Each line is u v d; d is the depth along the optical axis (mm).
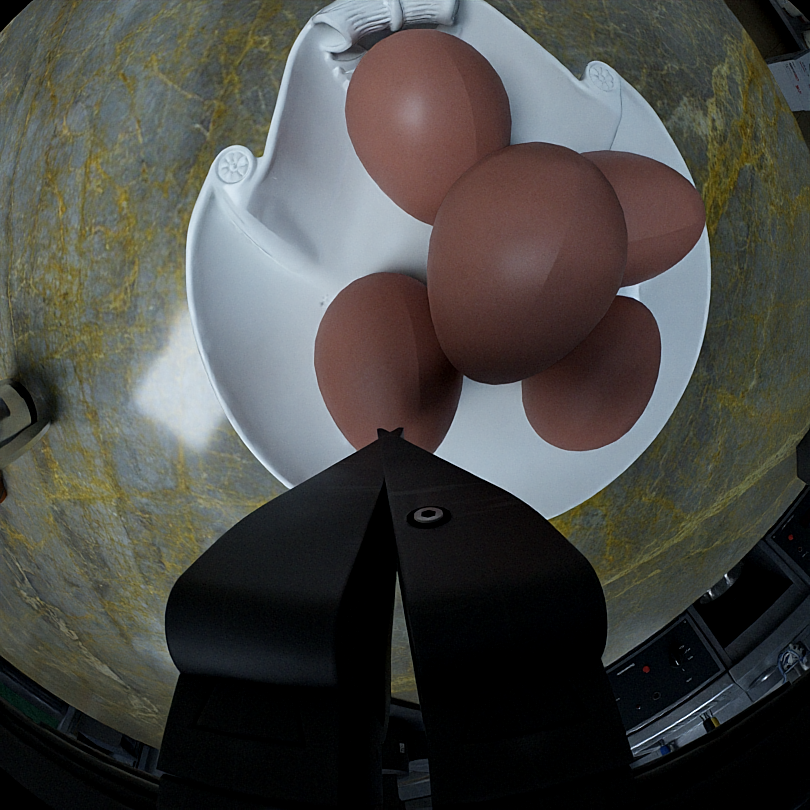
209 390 181
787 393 228
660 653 665
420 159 95
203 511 214
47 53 69
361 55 97
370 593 68
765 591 769
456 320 95
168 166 129
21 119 87
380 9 72
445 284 92
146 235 142
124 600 251
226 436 193
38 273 135
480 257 81
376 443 87
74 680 355
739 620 902
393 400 118
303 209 129
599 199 72
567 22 110
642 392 127
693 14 93
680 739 742
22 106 82
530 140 129
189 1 85
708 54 108
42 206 119
